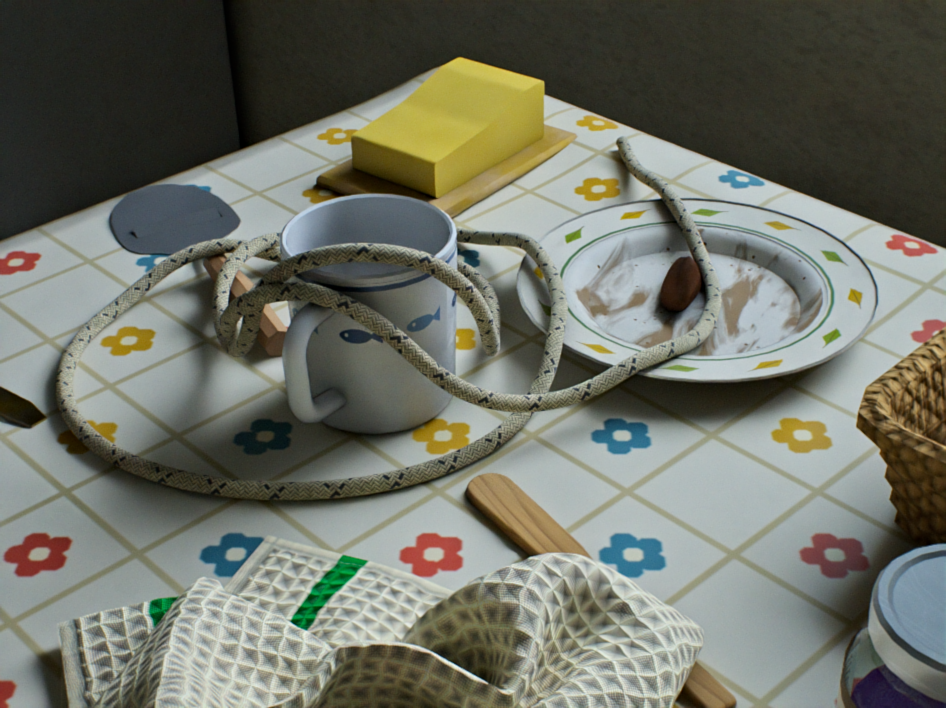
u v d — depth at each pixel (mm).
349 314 642
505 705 495
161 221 876
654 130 1526
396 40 1785
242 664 531
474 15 1662
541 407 682
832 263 794
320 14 1879
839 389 722
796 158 1403
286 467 678
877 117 1317
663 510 647
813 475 665
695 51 1443
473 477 669
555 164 935
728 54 1414
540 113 944
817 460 674
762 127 1418
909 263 812
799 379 730
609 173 920
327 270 721
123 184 2003
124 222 882
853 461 673
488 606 522
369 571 611
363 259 640
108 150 1965
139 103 1970
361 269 730
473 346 761
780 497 653
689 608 594
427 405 697
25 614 600
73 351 751
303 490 653
